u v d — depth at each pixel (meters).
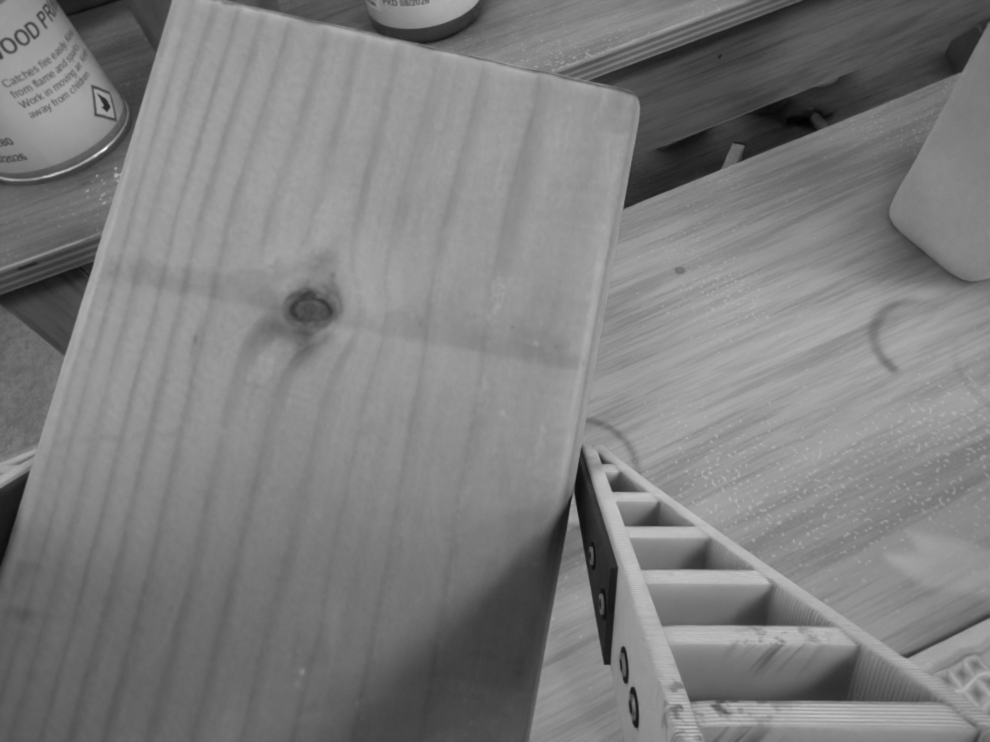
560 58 0.465
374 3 0.481
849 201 0.396
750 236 0.389
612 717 0.257
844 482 0.299
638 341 0.356
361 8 0.539
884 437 0.309
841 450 0.308
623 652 0.077
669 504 0.097
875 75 1.287
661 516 0.098
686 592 0.078
